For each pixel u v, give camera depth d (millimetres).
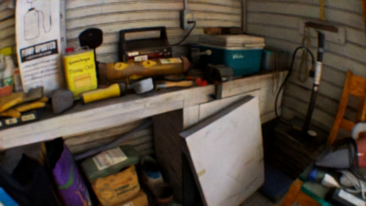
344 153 496
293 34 928
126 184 890
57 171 627
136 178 929
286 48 1002
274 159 1245
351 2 511
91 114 547
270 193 975
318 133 840
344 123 658
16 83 578
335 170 549
